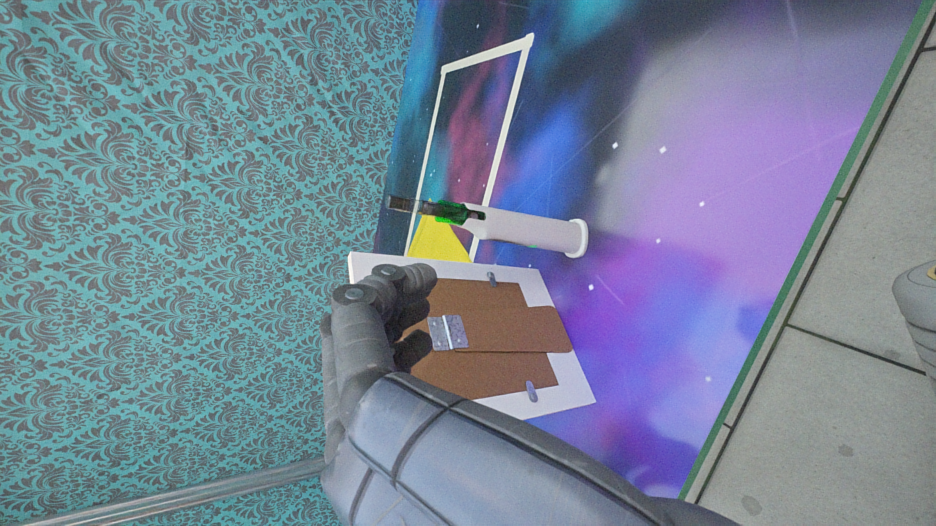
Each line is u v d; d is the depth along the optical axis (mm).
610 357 321
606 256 332
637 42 322
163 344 761
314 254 859
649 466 284
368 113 815
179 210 698
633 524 52
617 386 313
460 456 61
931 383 208
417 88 757
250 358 865
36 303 638
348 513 73
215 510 885
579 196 365
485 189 511
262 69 690
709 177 263
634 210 312
